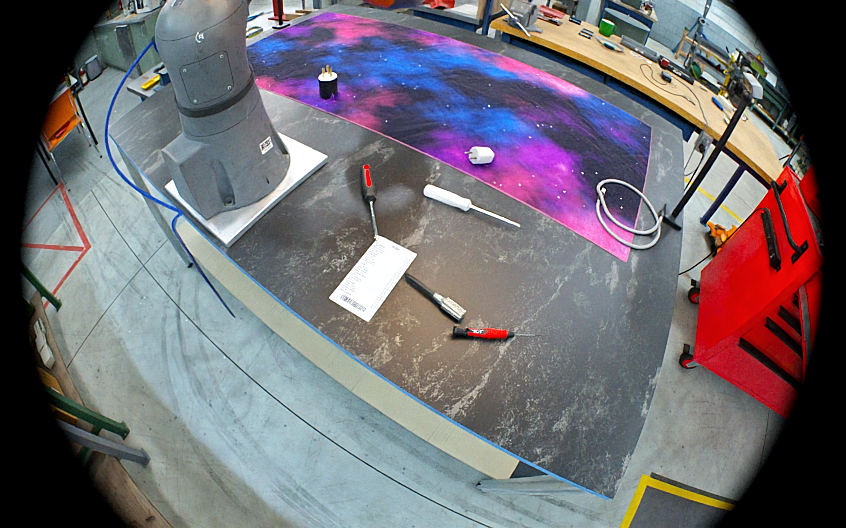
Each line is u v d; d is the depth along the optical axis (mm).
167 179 714
